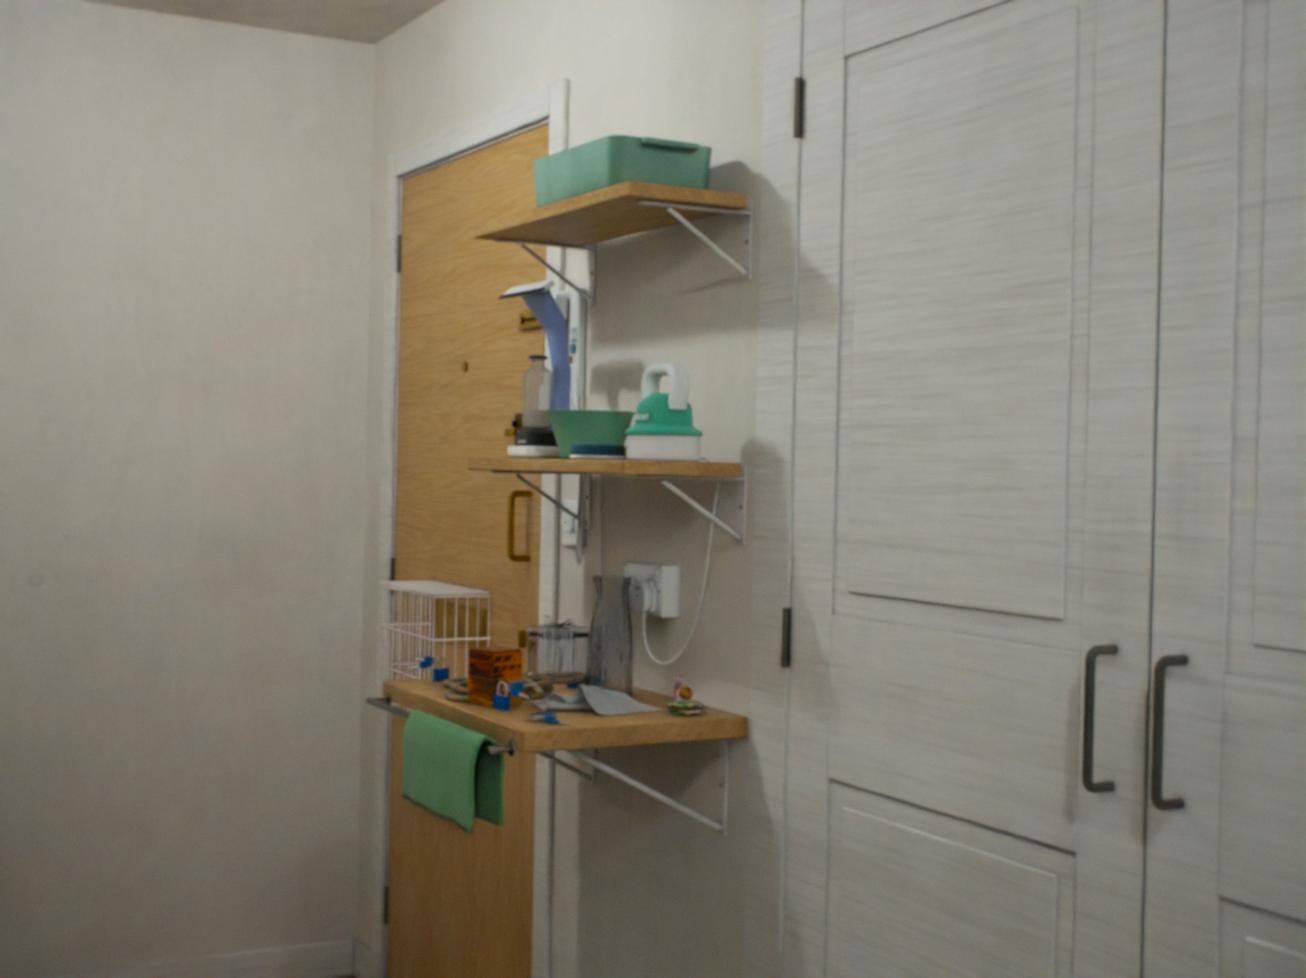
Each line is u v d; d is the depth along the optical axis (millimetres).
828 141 2439
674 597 2791
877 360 2329
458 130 3640
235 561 4024
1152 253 1879
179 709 3965
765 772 2556
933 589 2214
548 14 3278
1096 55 1960
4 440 3759
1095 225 1958
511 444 3406
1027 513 2056
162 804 3949
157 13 3906
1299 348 1702
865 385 2353
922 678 2230
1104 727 1934
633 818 2925
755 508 2592
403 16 3898
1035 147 2052
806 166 2488
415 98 3913
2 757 3770
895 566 2287
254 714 4055
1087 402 1973
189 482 3966
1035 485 2044
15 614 3778
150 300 3912
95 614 3865
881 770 2306
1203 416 1810
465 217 3637
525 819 3322
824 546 2434
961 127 2177
